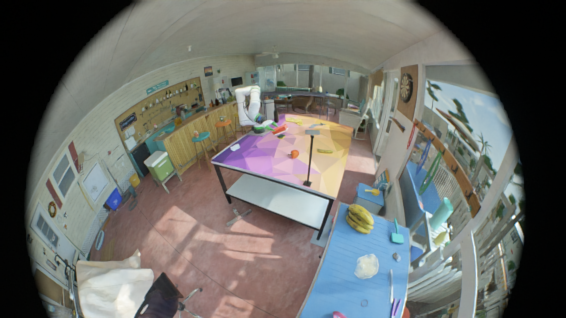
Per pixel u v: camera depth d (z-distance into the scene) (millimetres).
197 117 2302
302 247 1584
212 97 4138
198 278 1389
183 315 1099
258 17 556
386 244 691
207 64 3054
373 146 2916
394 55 626
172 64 1956
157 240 1693
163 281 962
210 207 2019
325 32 912
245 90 1354
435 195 961
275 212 1624
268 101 3434
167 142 2054
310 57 3808
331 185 1143
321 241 1609
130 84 1199
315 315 523
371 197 1475
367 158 2653
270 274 1418
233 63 3939
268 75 6540
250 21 668
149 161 1895
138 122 2242
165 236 1736
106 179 1880
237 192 1834
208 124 2758
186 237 1722
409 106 803
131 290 905
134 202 2284
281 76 6351
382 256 650
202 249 1614
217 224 1831
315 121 2122
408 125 938
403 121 1065
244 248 1613
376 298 519
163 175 2111
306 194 1746
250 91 1318
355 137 3185
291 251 1563
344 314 505
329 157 1402
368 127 3929
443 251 340
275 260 1511
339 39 1068
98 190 1673
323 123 2057
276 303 1230
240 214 1869
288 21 694
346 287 585
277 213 1619
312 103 4916
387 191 1475
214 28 673
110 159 1840
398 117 1218
